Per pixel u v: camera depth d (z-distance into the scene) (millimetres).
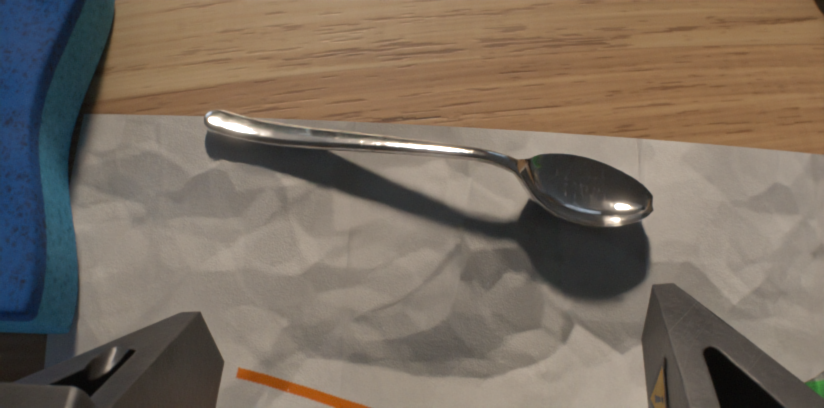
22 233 139
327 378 160
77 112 175
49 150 158
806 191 183
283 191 174
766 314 171
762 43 198
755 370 105
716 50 196
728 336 112
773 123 189
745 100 191
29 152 146
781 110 191
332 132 174
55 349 158
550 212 165
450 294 168
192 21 188
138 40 186
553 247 173
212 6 190
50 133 159
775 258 176
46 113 156
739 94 192
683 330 114
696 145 185
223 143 177
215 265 167
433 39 190
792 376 103
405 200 175
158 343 115
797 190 183
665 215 178
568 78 189
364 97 183
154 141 176
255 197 173
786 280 174
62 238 154
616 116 186
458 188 177
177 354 118
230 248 169
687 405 103
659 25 197
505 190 177
